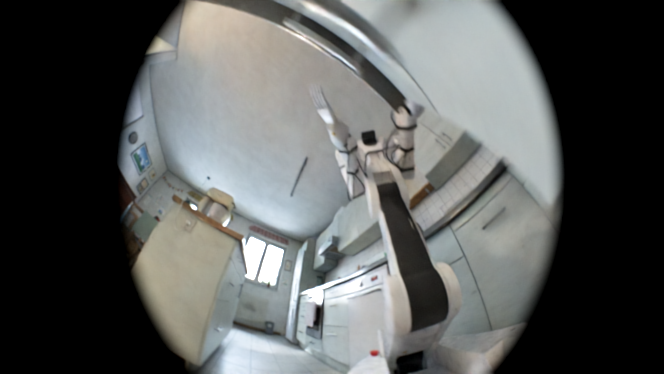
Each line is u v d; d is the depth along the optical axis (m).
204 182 2.532
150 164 1.444
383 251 1.660
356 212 2.068
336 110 1.777
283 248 3.652
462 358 0.133
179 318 0.235
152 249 0.282
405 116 0.521
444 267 0.269
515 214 0.297
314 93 0.477
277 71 1.409
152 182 1.607
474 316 0.296
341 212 2.569
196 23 0.677
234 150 2.072
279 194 2.770
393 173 0.638
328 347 0.972
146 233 0.568
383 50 0.062
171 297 0.259
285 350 1.186
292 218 3.301
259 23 0.994
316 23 0.184
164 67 0.805
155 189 1.672
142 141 1.044
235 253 0.707
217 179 2.483
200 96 1.377
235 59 1.205
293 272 3.245
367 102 1.707
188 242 0.488
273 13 0.159
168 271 0.314
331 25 0.160
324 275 2.799
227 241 0.677
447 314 0.197
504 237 0.320
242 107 1.637
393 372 0.319
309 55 1.329
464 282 0.418
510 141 0.052
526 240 0.217
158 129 1.443
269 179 2.512
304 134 1.983
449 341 0.239
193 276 0.417
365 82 0.259
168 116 1.373
